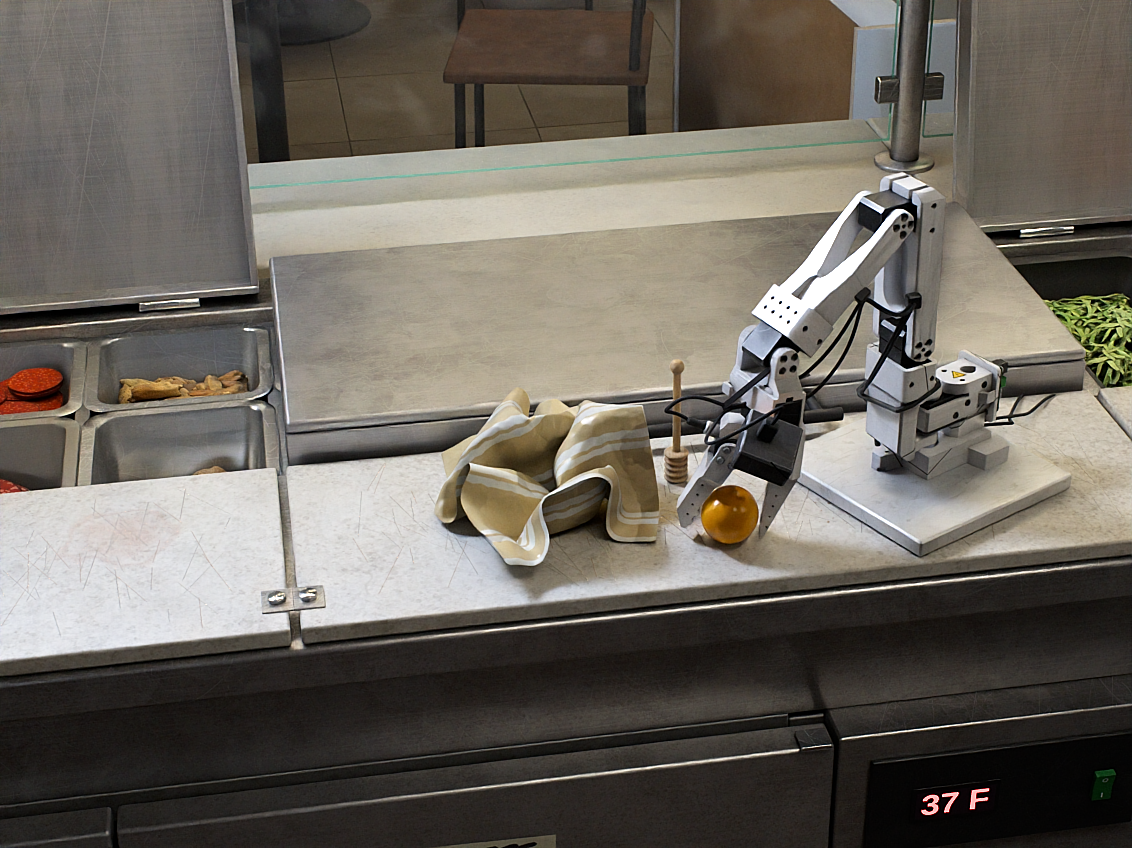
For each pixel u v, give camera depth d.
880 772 1.669
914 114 2.246
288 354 1.814
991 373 1.653
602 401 1.745
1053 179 2.162
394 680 1.597
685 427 1.722
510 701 1.626
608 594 1.538
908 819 1.699
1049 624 1.683
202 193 2.017
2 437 1.838
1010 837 1.738
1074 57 2.122
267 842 1.598
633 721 1.658
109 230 2.014
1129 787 1.725
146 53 1.964
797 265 1.966
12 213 1.993
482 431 1.636
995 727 1.674
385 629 1.516
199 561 1.585
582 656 1.552
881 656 1.669
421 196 2.222
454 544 1.602
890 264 1.576
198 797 1.602
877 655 1.668
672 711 1.659
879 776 1.671
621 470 1.636
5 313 1.986
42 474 1.856
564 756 1.642
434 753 1.639
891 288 1.588
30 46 1.944
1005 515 1.620
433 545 1.601
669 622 1.550
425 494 1.669
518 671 1.613
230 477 1.697
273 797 1.601
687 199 2.206
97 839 1.568
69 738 1.571
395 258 1.992
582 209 2.185
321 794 1.604
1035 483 1.642
